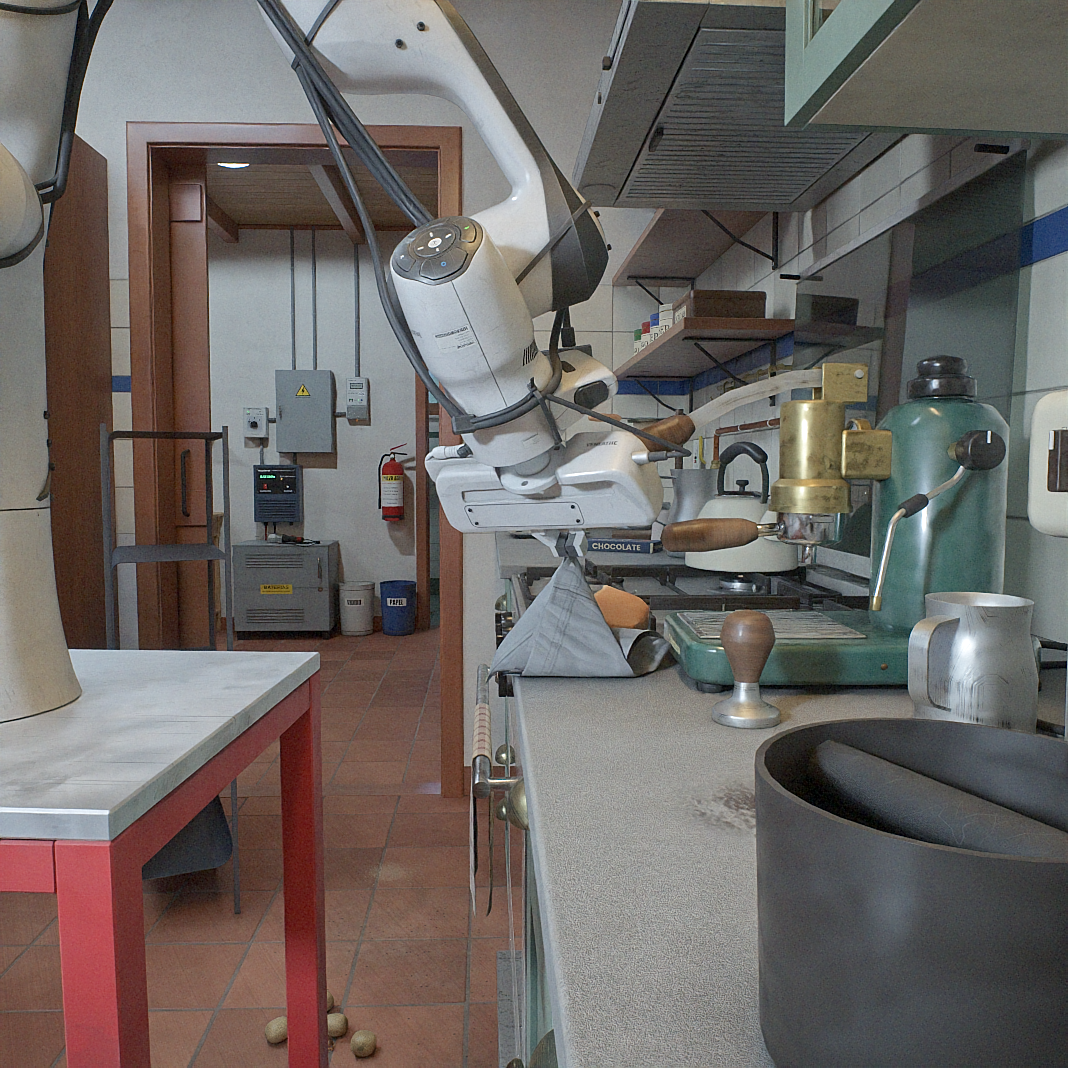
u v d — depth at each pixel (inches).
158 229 109.50
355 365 228.64
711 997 12.16
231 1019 67.29
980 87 31.92
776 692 29.09
